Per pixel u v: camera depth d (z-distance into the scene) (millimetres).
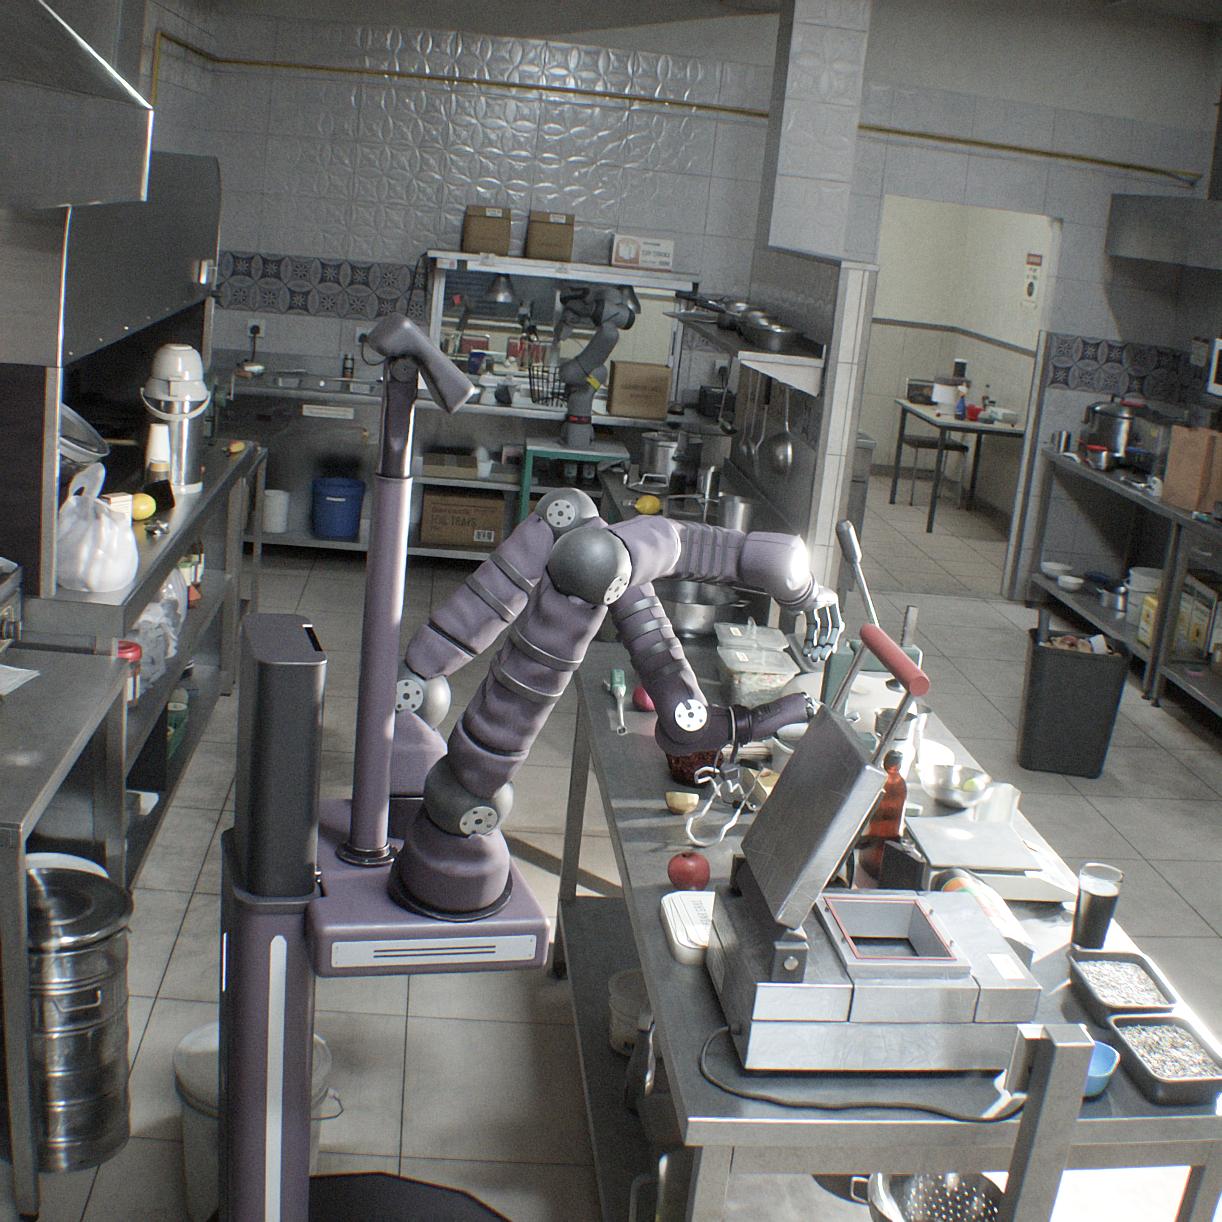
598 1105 3079
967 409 10599
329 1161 3142
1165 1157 2013
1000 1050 2025
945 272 12377
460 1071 3552
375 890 2146
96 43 3844
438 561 8359
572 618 1920
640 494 6085
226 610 5826
